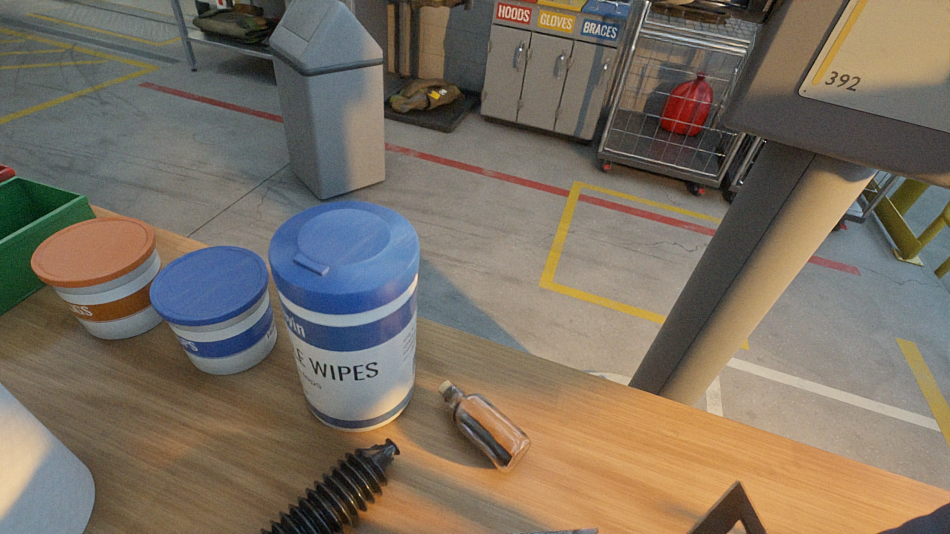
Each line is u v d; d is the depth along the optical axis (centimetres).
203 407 43.3
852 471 44.8
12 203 55.8
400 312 34.6
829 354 173.8
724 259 79.4
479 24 314.9
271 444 41.3
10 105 260.0
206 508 36.7
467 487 40.2
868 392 161.5
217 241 188.8
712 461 44.2
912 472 139.0
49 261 43.0
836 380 164.3
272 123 273.6
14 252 48.5
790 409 152.8
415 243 34.7
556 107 276.4
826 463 45.2
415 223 211.5
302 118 194.5
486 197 234.0
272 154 246.1
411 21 329.1
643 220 232.3
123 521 35.4
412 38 336.5
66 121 252.1
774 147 68.2
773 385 159.9
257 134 261.5
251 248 187.6
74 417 41.2
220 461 39.7
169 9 433.9
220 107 283.5
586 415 46.9
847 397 158.8
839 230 244.2
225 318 40.6
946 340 186.1
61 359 45.6
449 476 40.8
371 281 31.1
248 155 243.0
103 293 43.6
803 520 40.7
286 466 40.0
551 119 282.0
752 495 42.0
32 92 275.0
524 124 291.9
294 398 45.1
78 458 38.6
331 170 209.4
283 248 32.7
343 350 34.1
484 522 38.1
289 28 184.1
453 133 286.1
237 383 45.6
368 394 38.6
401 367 39.4
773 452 45.6
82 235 46.2
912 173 56.5
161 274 43.1
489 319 171.0
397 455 41.8
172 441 40.5
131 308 46.3
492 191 238.9
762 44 56.8
